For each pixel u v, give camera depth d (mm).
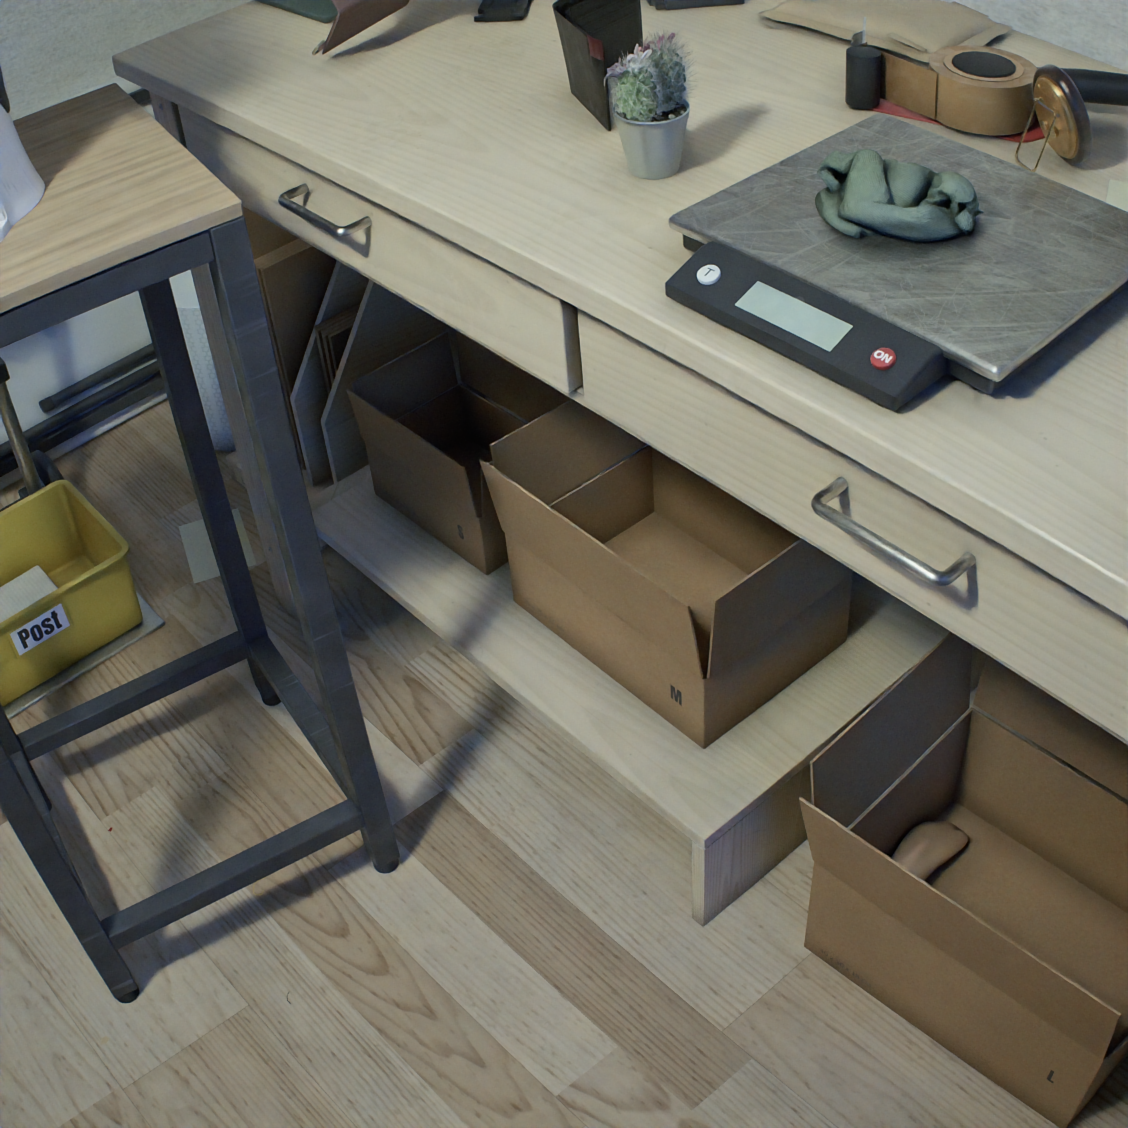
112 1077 1537
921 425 893
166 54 1513
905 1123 1432
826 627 1691
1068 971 1549
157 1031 1586
